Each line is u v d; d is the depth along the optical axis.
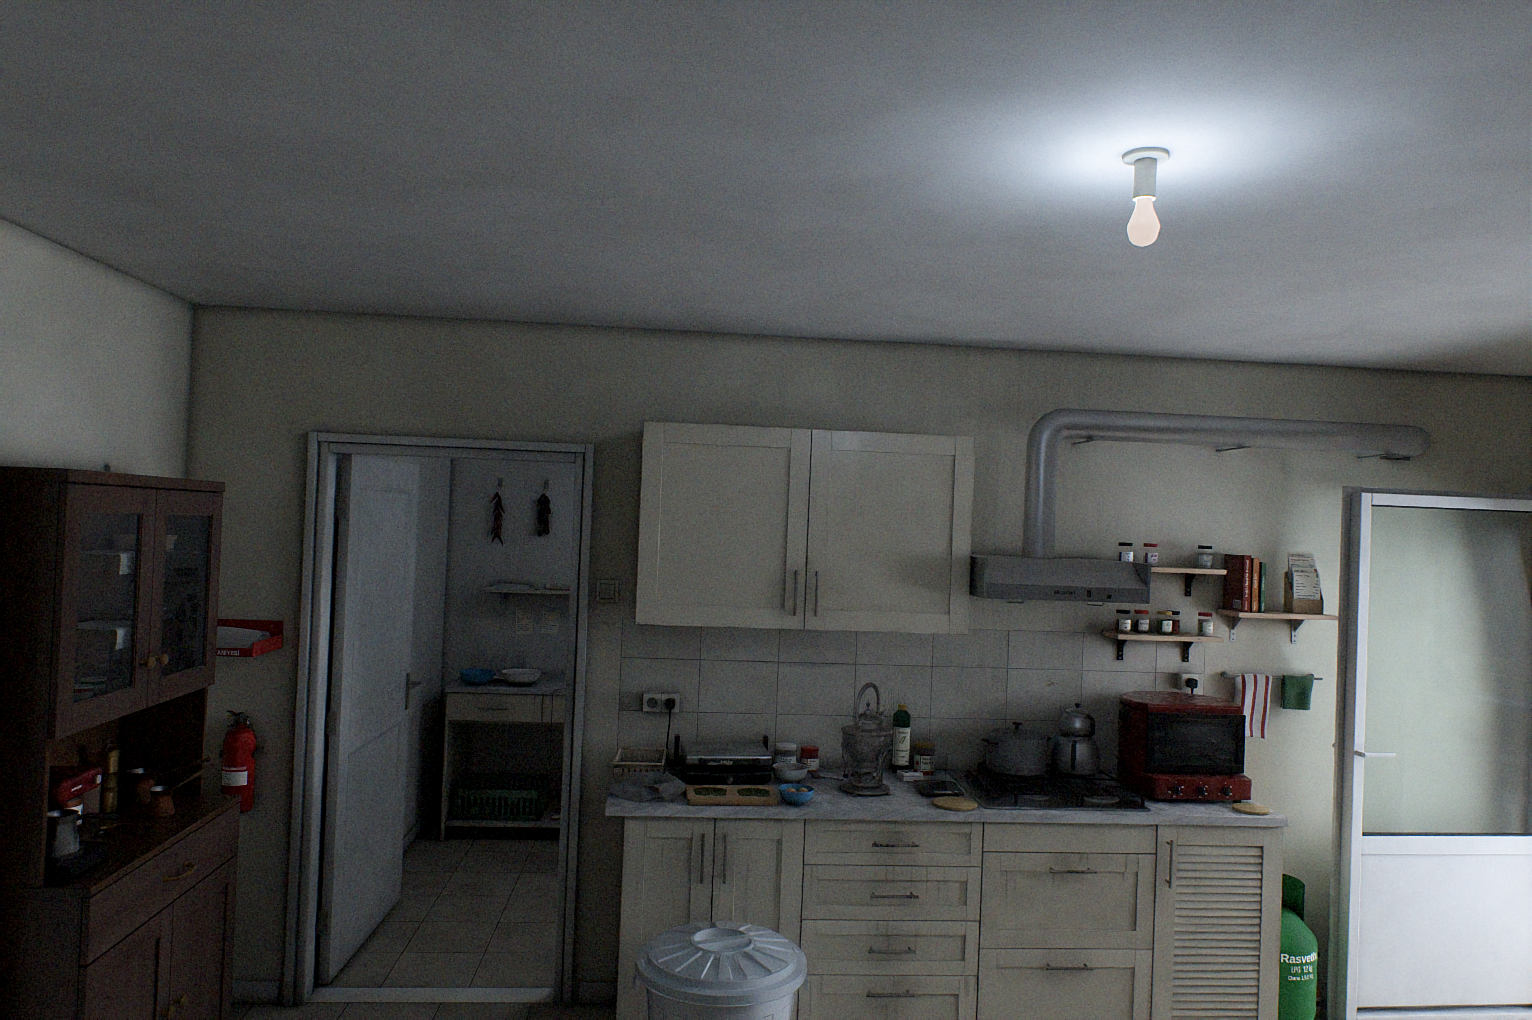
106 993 2.700
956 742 4.073
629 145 2.037
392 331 3.910
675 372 3.996
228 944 3.427
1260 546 4.183
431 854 5.580
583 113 1.885
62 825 2.684
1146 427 3.922
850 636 4.043
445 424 3.923
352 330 3.898
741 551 3.686
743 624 3.676
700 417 4.003
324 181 2.337
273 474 3.869
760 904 3.434
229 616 3.851
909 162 2.071
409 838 5.681
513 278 3.221
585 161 2.138
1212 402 4.173
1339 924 4.017
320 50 1.668
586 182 2.272
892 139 1.952
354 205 2.512
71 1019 2.585
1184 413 4.163
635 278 3.158
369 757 4.385
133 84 1.833
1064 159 2.021
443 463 6.185
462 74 1.738
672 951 3.013
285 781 3.862
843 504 3.718
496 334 3.942
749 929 3.214
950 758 4.070
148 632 3.024
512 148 2.079
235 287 3.517
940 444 3.741
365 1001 3.883
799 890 3.437
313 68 1.737
